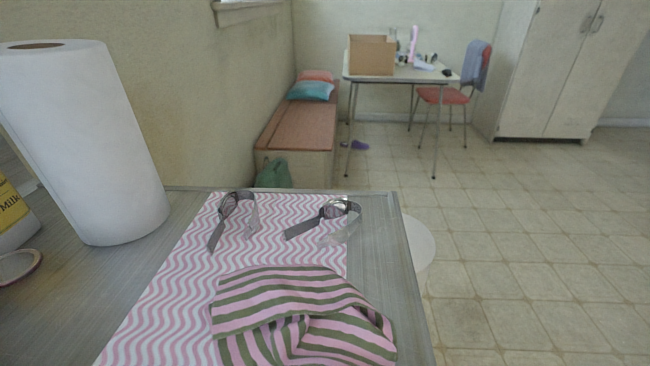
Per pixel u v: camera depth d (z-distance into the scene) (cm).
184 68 93.4
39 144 28.6
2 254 34.4
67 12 54.4
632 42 221.7
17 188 45.2
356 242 38.0
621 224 178.8
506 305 130.8
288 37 253.8
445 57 281.1
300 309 26.5
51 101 27.1
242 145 148.3
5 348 26.1
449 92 256.5
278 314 26.4
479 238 166.9
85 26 58.1
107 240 36.0
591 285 140.6
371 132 291.8
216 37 115.5
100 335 27.2
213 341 26.6
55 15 52.2
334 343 26.4
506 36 248.8
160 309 29.3
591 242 165.3
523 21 225.2
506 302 132.1
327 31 271.0
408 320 28.9
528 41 222.5
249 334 27.2
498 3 255.6
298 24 268.3
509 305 130.8
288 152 162.1
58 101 27.3
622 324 124.1
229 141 131.5
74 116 28.5
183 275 32.9
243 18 140.2
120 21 66.9
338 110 313.2
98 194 32.8
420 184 213.6
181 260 34.7
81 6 57.2
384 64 177.2
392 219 41.8
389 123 312.7
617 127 312.2
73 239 37.5
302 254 35.9
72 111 28.3
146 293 30.8
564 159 249.5
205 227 39.7
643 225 178.3
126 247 36.5
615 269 149.1
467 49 247.3
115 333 27.2
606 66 231.4
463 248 160.2
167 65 84.6
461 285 139.6
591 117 254.6
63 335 27.1
